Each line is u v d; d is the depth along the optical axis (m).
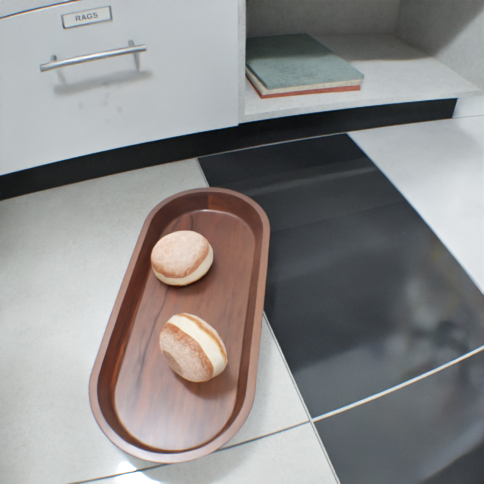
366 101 0.899
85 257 0.709
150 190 0.835
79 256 0.711
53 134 0.706
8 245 0.728
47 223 0.769
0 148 0.685
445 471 0.450
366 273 0.685
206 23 0.658
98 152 0.827
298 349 0.588
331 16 1.160
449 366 0.558
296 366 0.569
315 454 0.480
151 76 0.695
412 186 0.849
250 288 0.622
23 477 0.443
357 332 0.606
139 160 0.873
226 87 0.755
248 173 0.873
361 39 1.189
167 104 0.742
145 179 0.860
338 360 0.574
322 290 0.662
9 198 0.824
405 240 0.739
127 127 0.748
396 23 1.230
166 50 0.670
